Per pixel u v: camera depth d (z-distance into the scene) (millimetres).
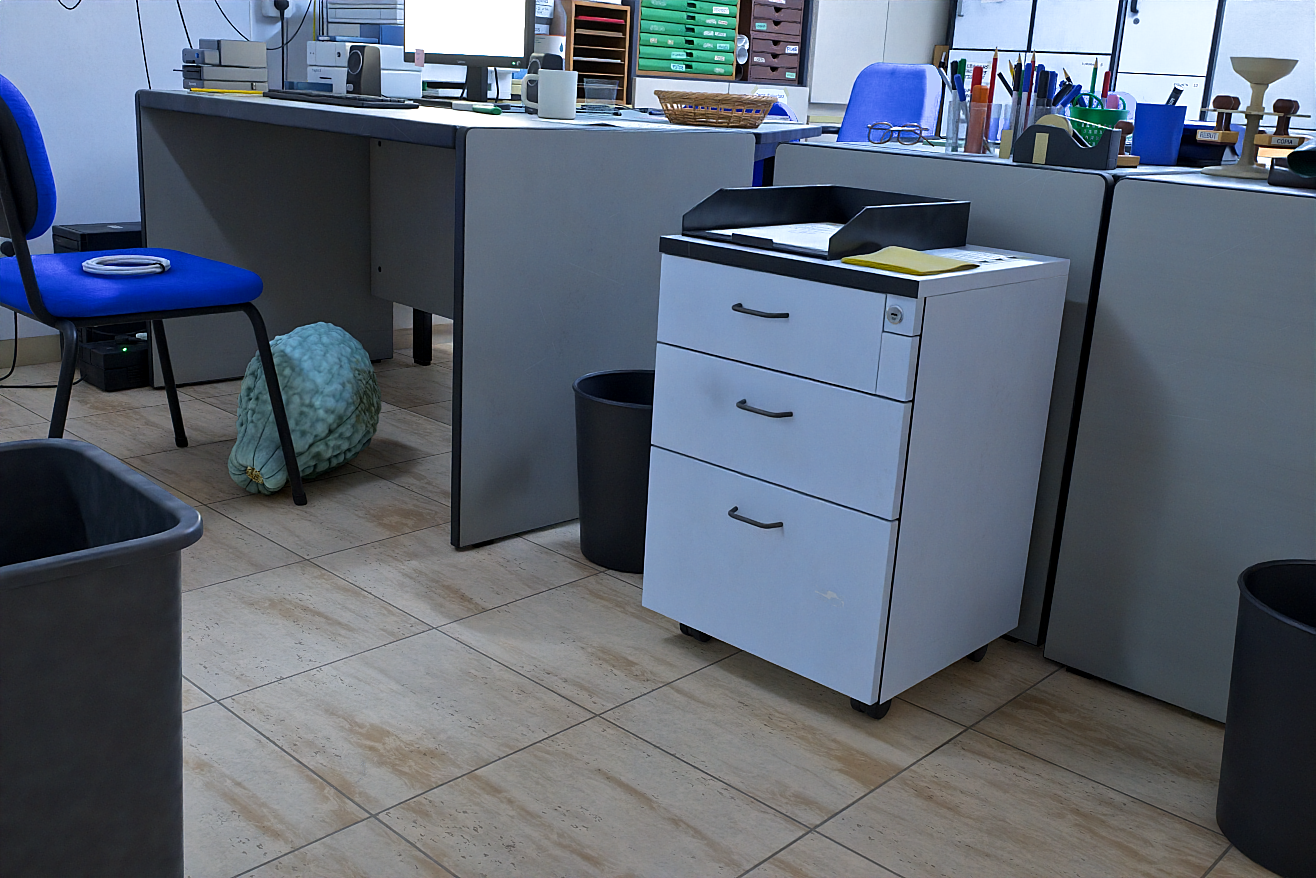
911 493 1586
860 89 4638
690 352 1755
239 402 2507
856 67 5080
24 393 3076
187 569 2090
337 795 1473
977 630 1820
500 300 2161
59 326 2056
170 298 2162
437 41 2984
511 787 1512
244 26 3583
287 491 2494
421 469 2678
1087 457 1825
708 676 1824
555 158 2170
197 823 1403
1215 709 1753
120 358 3126
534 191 2156
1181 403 1718
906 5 5239
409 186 3302
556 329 2262
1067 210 1816
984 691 1827
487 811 1460
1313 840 1384
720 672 1839
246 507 2392
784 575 1702
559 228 2212
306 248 3359
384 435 2906
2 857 878
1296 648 1350
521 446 2270
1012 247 1885
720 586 1787
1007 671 1895
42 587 846
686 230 1770
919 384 1539
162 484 2491
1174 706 1814
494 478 2245
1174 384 1720
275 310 3339
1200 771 1639
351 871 1336
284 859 1349
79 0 3053
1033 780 1595
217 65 3025
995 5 5030
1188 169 2047
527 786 1516
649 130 2305
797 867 1389
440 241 3233
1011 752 1660
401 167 3317
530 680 1781
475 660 1831
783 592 1708
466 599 2039
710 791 1529
